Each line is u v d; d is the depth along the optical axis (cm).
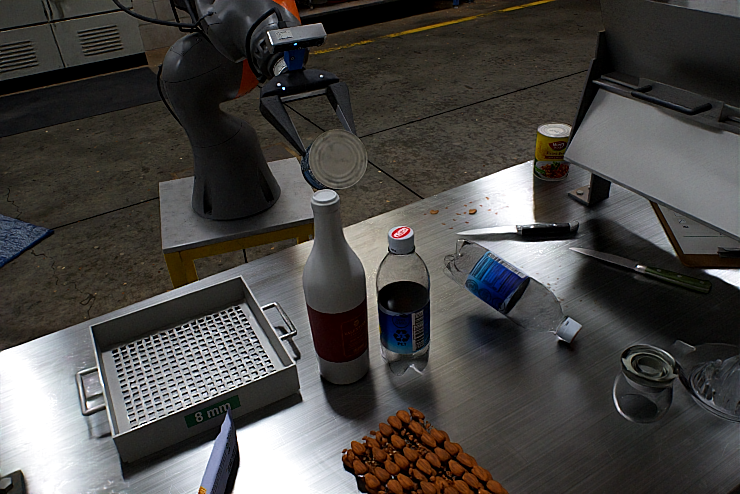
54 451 78.3
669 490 68.7
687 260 103.5
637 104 99.8
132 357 92.1
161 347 91.9
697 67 89.4
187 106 143.3
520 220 117.9
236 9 99.1
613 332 90.5
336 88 98.3
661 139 95.8
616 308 94.9
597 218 116.8
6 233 274.4
